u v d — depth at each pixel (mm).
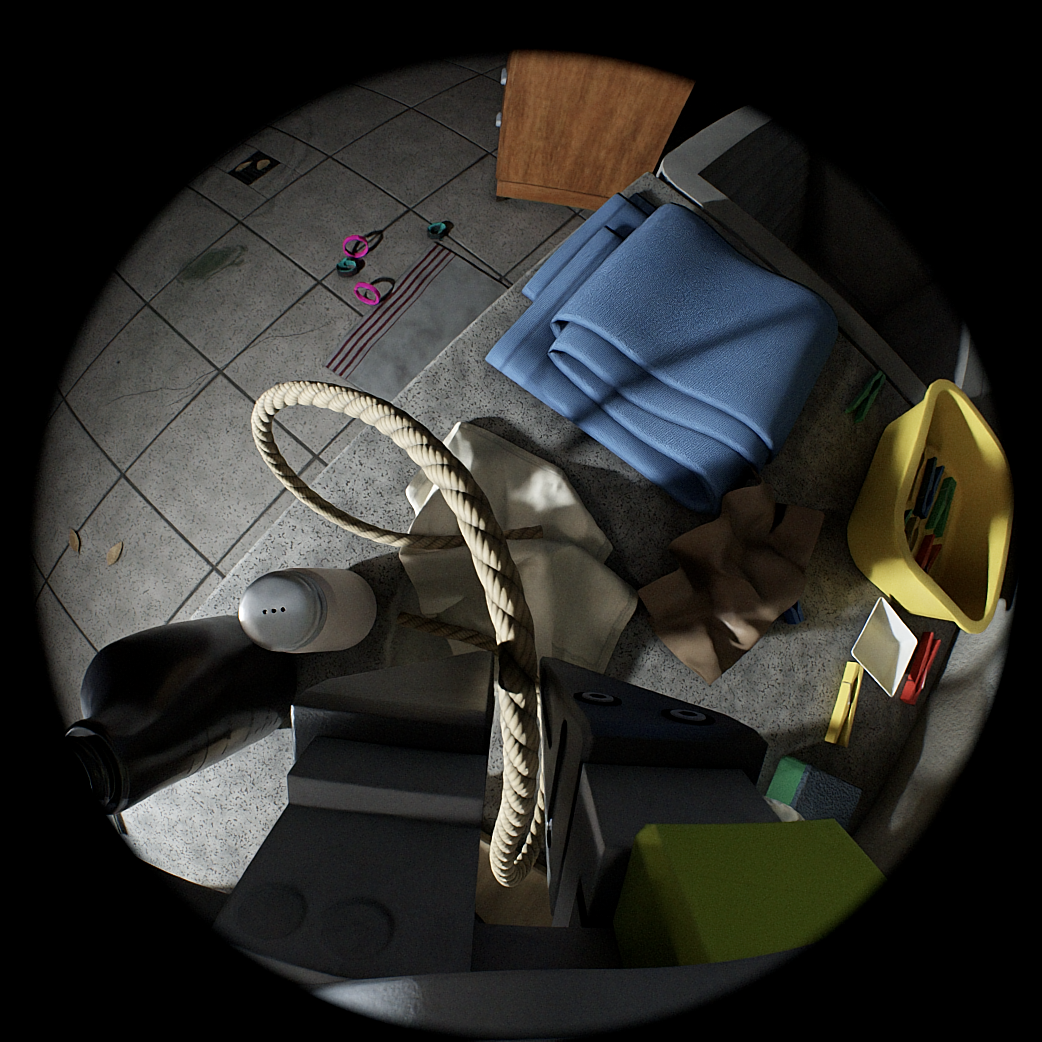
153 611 1040
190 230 1195
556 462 341
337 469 316
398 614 308
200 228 1201
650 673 328
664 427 333
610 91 946
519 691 103
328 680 64
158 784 141
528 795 119
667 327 334
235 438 1133
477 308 1284
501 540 107
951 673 358
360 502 315
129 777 123
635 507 345
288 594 197
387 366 1218
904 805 314
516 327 336
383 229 1288
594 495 342
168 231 1183
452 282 1285
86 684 164
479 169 1370
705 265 354
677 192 404
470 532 107
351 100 1356
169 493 1087
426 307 1261
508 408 342
